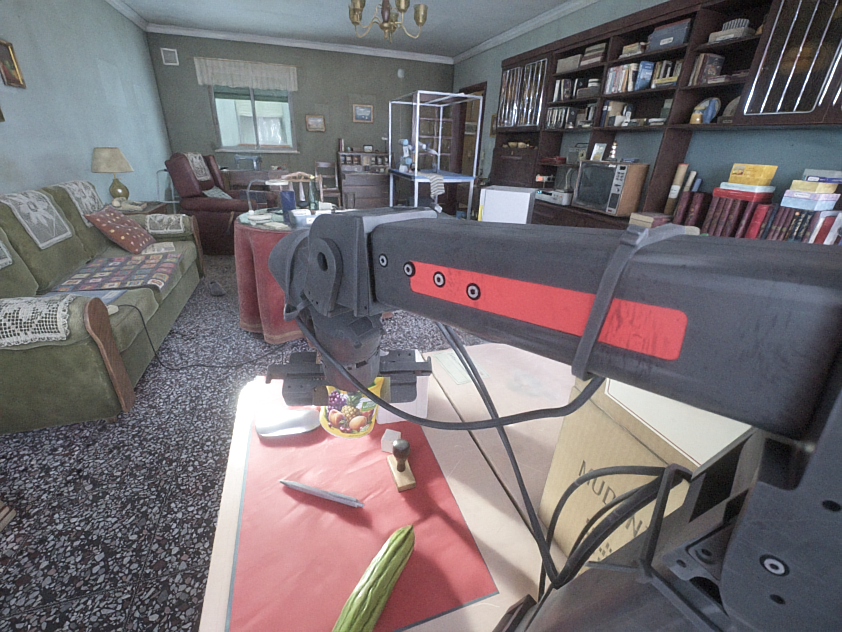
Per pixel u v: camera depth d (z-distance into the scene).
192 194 3.779
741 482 0.118
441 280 0.174
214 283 3.025
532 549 0.451
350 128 6.068
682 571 0.123
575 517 0.417
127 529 1.188
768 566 0.092
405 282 0.193
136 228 2.616
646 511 0.324
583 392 0.175
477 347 0.904
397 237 0.188
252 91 5.506
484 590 0.406
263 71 5.331
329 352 0.296
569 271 0.126
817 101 1.777
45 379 1.392
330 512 0.486
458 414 0.683
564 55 3.550
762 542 0.092
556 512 0.298
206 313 2.683
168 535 1.178
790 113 1.883
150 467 1.418
